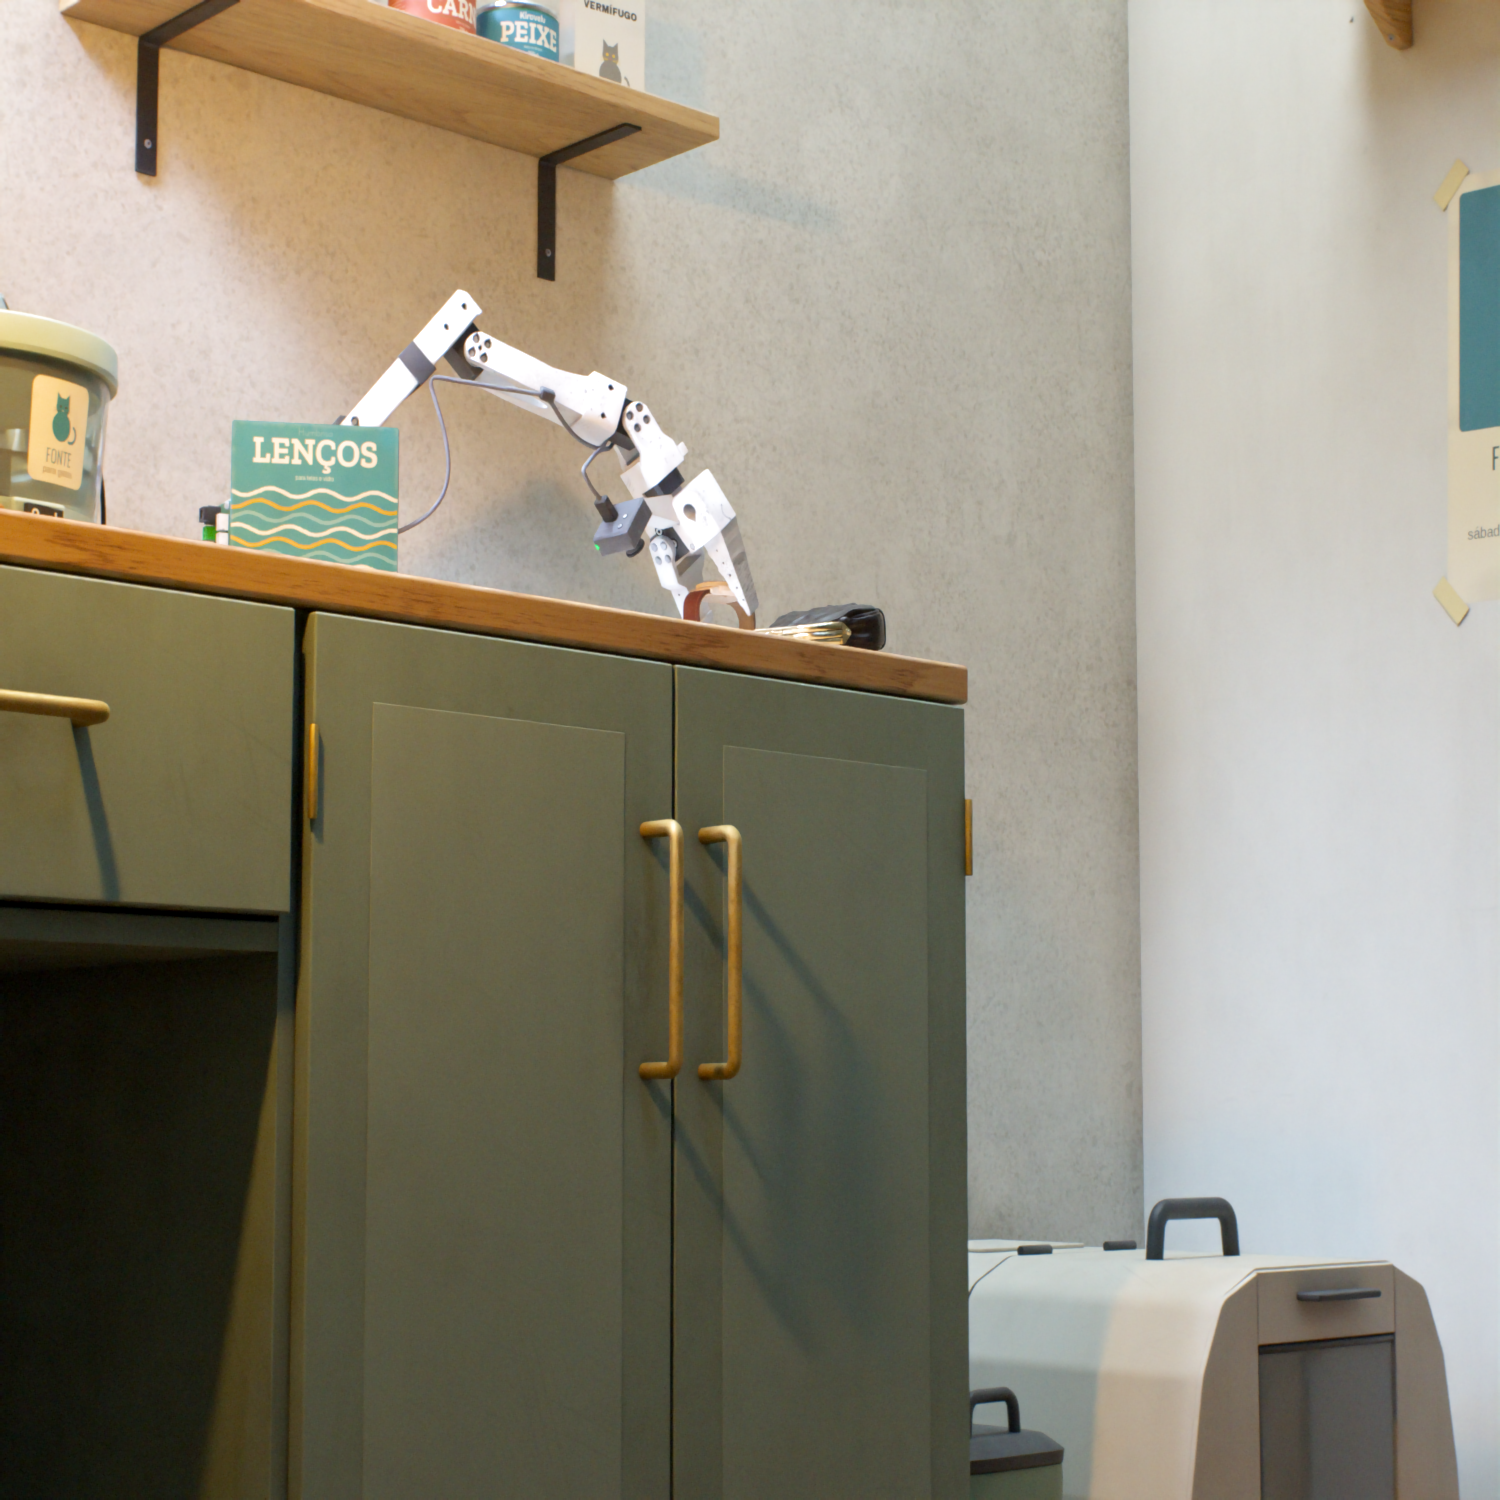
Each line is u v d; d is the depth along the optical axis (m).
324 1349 1.714
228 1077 1.766
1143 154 3.062
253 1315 1.727
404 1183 1.764
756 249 2.665
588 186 2.523
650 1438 1.890
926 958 2.112
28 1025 1.964
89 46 2.175
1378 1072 2.757
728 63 2.657
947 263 2.854
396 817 1.780
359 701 1.767
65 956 1.779
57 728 1.619
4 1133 1.980
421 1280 1.768
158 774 1.664
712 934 1.962
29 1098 1.956
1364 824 2.789
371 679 1.775
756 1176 1.974
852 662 2.085
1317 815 2.832
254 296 2.264
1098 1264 2.375
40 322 1.713
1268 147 2.935
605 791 1.903
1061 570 2.944
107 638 1.646
